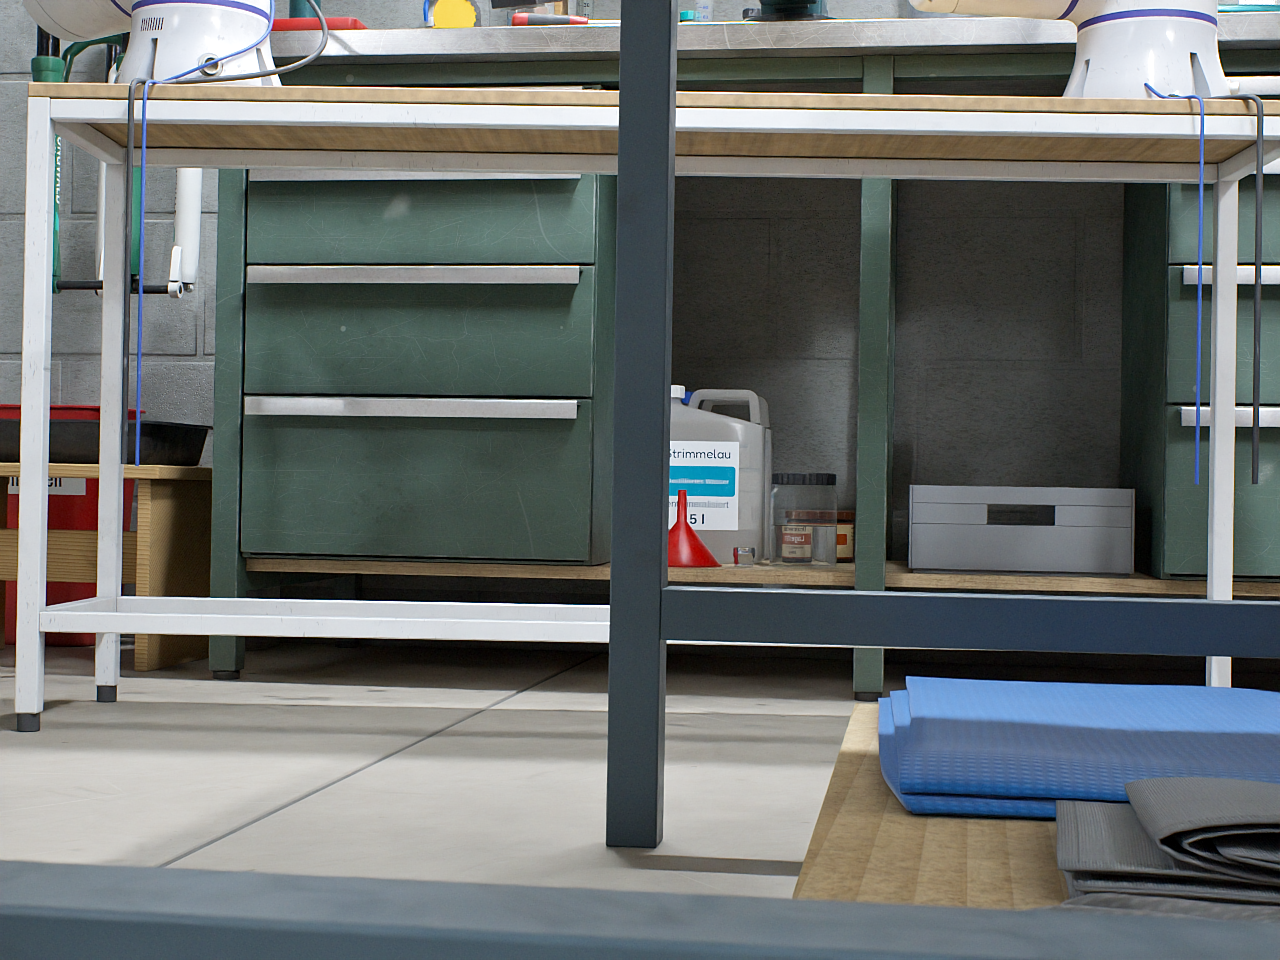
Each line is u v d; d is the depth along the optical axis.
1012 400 3.156
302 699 2.462
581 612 2.379
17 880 0.353
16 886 0.348
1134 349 2.876
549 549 2.623
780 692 2.656
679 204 3.244
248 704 2.395
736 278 3.228
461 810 1.634
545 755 1.982
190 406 3.370
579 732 2.176
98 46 3.404
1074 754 1.005
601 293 2.669
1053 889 0.756
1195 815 0.734
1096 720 1.180
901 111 2.084
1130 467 2.904
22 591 2.092
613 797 1.479
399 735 2.121
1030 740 1.060
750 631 1.464
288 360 2.682
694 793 1.749
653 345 1.478
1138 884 0.725
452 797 1.702
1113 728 1.141
